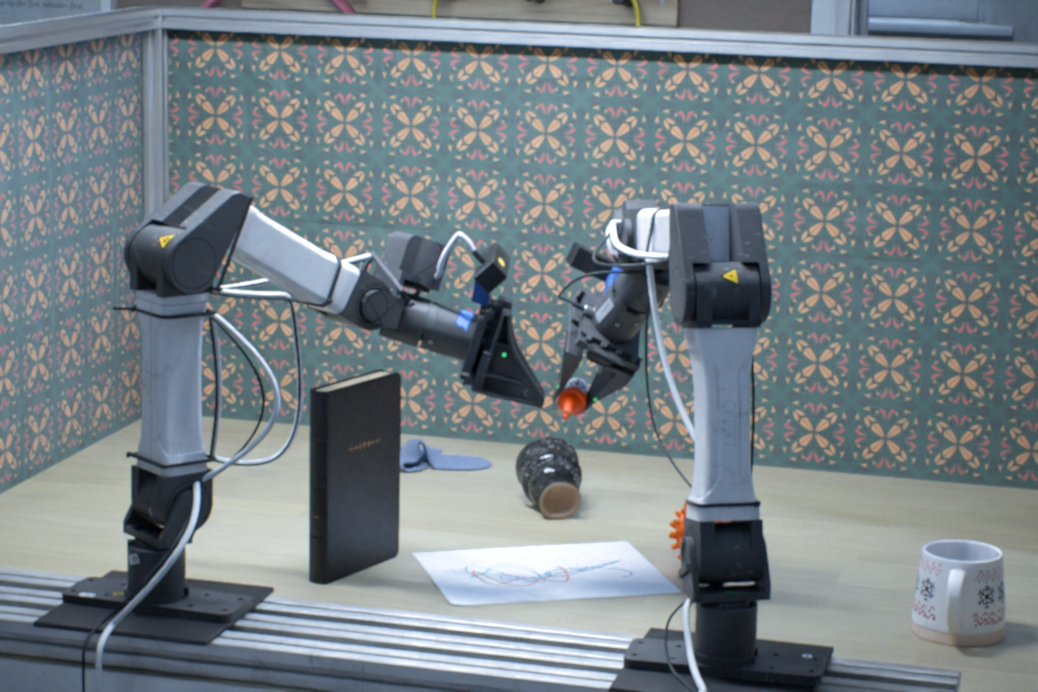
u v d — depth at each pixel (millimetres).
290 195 3536
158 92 3527
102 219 3432
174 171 3577
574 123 3403
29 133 3190
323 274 2636
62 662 2546
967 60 3215
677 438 3453
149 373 2542
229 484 3262
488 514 3146
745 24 3879
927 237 3304
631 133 3384
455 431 3540
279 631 2545
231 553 2948
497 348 2734
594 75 3382
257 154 3537
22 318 3211
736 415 2410
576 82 3391
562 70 3393
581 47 3379
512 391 2747
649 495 3257
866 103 3290
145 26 3454
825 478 3367
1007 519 3180
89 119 3366
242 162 3546
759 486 3316
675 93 3357
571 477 3139
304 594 2794
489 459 3427
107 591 2605
